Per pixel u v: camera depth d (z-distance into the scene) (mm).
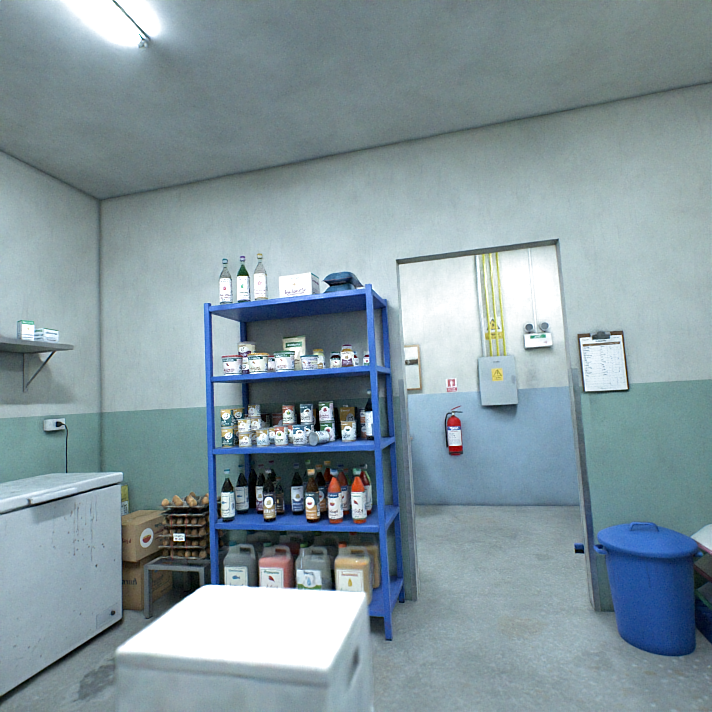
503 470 4770
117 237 3401
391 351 2819
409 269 5172
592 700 1753
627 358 2487
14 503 2027
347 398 2868
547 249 4813
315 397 2922
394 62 2197
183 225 3263
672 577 2003
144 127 2597
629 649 2073
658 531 2168
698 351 2405
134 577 2771
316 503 2443
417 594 2687
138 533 2754
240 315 2825
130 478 3227
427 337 5067
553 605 2529
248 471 2964
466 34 2049
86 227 3327
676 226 2472
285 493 2928
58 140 2675
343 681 947
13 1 1762
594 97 2550
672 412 2415
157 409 3211
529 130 2702
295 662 892
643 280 2494
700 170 2462
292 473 2926
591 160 2604
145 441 3217
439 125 2736
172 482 3140
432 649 2161
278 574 2452
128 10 1830
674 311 2446
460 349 4967
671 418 2415
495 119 2706
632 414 2462
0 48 1983
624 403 2475
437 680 1926
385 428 2795
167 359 3219
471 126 2764
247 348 2840
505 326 4866
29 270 2868
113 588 2528
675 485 2389
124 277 3360
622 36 2112
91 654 2284
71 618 2263
